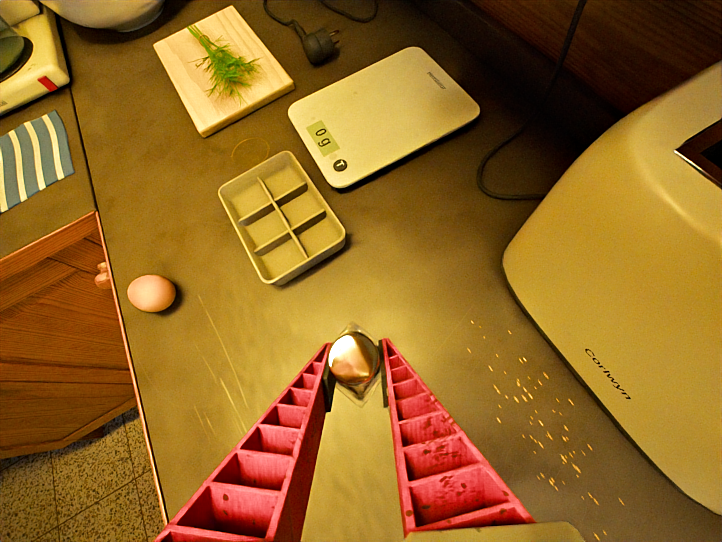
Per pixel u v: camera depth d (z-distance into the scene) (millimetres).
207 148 465
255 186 417
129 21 568
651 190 151
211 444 310
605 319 211
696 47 262
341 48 514
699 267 144
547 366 299
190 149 469
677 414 197
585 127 370
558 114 393
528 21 382
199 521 64
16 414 767
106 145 496
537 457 273
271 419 93
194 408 325
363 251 369
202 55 529
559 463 269
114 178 466
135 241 417
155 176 457
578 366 272
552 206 219
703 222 139
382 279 353
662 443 225
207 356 344
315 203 397
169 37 561
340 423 303
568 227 205
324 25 543
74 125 524
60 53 576
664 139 157
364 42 513
